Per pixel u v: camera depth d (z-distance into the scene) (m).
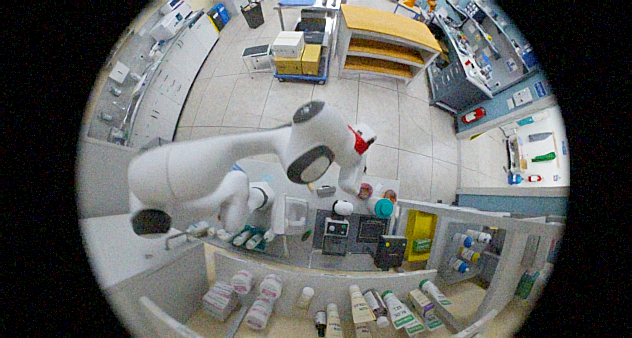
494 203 1.091
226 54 1.806
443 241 0.511
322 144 0.266
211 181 0.204
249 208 0.559
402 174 1.807
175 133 1.707
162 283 0.176
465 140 1.892
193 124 1.731
